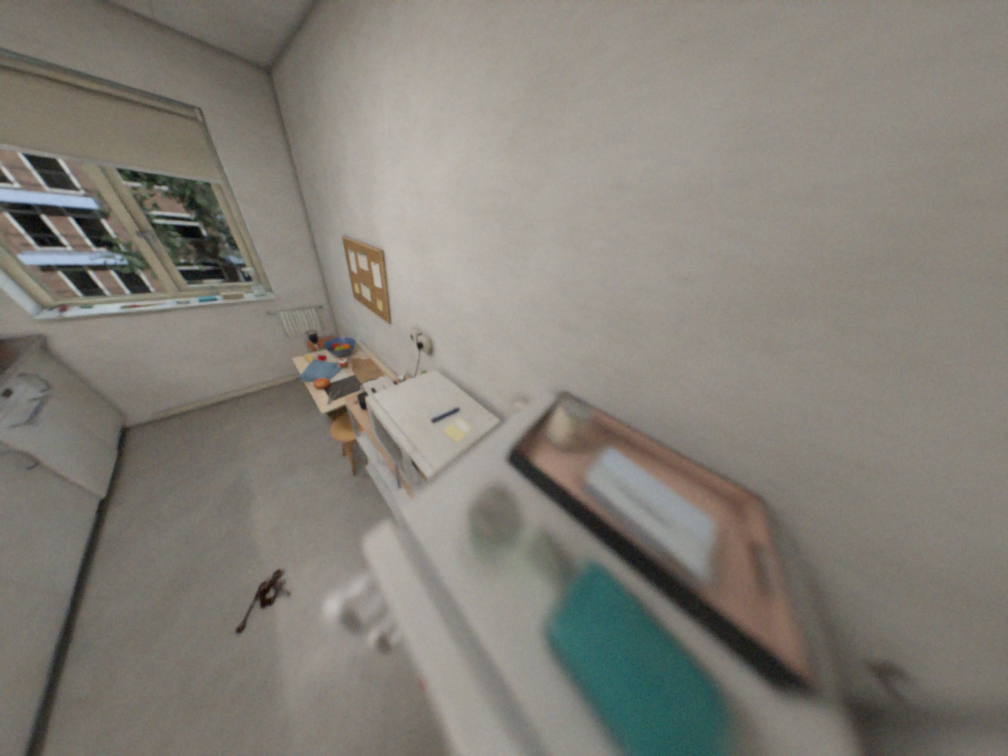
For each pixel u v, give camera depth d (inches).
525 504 15.82
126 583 45.58
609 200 18.86
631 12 14.83
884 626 15.92
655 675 8.57
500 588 11.96
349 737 35.32
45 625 36.15
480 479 16.95
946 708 15.18
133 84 49.36
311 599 46.99
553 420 19.84
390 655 42.35
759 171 13.44
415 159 33.16
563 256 22.96
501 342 33.16
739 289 15.49
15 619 33.60
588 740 8.64
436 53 25.37
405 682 40.12
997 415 11.04
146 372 70.33
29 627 34.52
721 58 13.09
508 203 25.24
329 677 39.55
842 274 12.67
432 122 28.86
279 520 57.67
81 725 33.49
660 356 19.96
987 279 10.25
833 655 18.40
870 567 15.48
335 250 70.95
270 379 95.78
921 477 13.02
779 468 17.01
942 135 9.94
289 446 75.05
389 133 35.27
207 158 61.52
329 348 73.78
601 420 22.91
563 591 12.19
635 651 9.01
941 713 15.41
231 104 58.86
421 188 34.30
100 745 32.50
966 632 13.67
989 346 10.67
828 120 11.55
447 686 9.32
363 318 73.66
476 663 10.18
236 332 80.89
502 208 25.96
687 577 12.76
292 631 43.22
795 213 13.06
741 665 10.77
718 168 14.44
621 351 22.08
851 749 9.22
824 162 11.98
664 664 8.83
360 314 74.47
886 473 13.80
